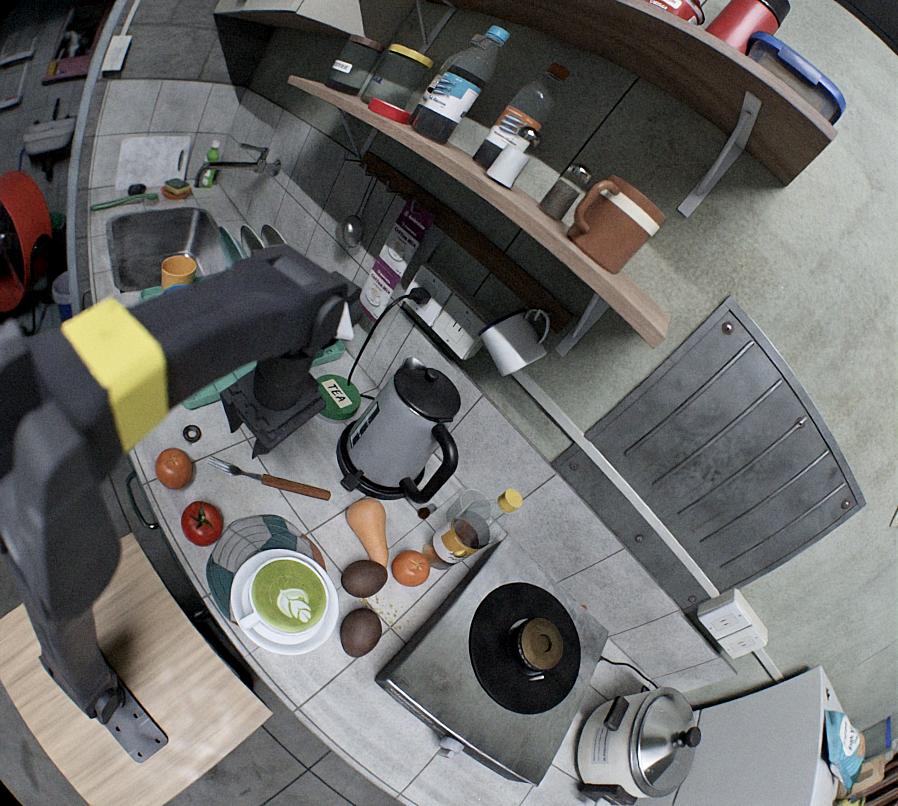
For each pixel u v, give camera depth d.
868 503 0.332
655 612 0.612
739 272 0.400
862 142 0.195
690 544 0.545
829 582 0.389
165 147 0.777
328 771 0.705
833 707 0.296
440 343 0.726
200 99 0.742
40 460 0.064
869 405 0.315
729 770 0.332
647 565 0.603
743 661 0.520
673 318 0.478
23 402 0.079
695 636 0.569
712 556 0.524
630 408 0.550
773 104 0.184
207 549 0.425
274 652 0.368
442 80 0.376
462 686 0.411
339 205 0.749
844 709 0.325
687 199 0.405
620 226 0.335
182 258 0.592
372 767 0.327
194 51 0.567
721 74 0.210
